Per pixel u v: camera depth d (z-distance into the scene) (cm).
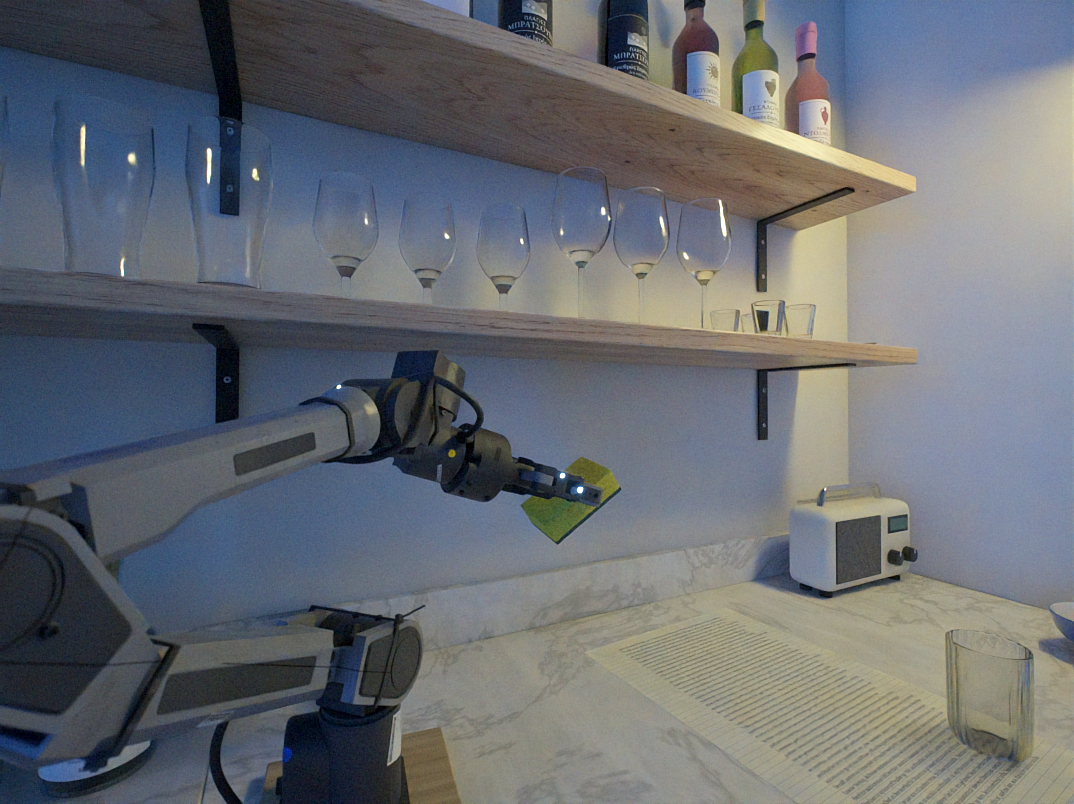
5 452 52.0
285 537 63.3
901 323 104.3
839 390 112.8
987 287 91.6
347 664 35.3
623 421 86.5
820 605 85.3
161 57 53.7
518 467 51.5
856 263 112.6
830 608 84.0
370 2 47.2
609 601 82.4
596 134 68.9
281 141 63.7
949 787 44.7
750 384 100.3
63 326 46.1
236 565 60.9
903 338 103.9
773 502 102.8
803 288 107.8
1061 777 45.9
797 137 73.8
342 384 42.6
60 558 18.5
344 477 66.5
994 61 91.0
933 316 99.2
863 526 90.5
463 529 73.6
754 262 101.3
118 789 44.3
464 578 73.6
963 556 94.5
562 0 82.3
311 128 65.3
